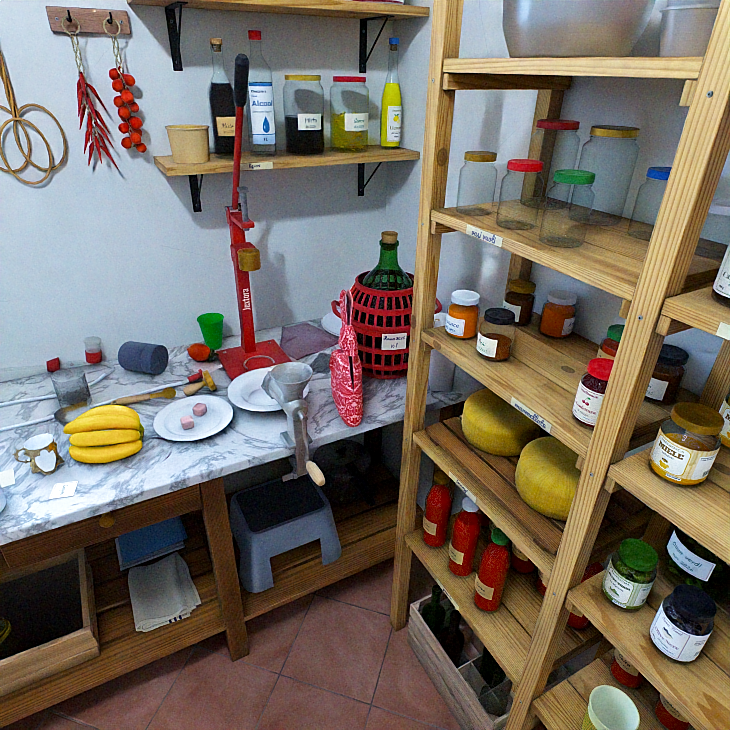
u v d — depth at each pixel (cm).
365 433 229.9
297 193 168.3
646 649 86.2
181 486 117.9
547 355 111.9
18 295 143.8
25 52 122.0
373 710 157.2
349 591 192.8
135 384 151.1
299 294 185.3
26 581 161.4
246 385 146.2
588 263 78.8
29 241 139.3
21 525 104.5
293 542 170.3
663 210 64.4
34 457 114.8
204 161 135.9
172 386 149.9
